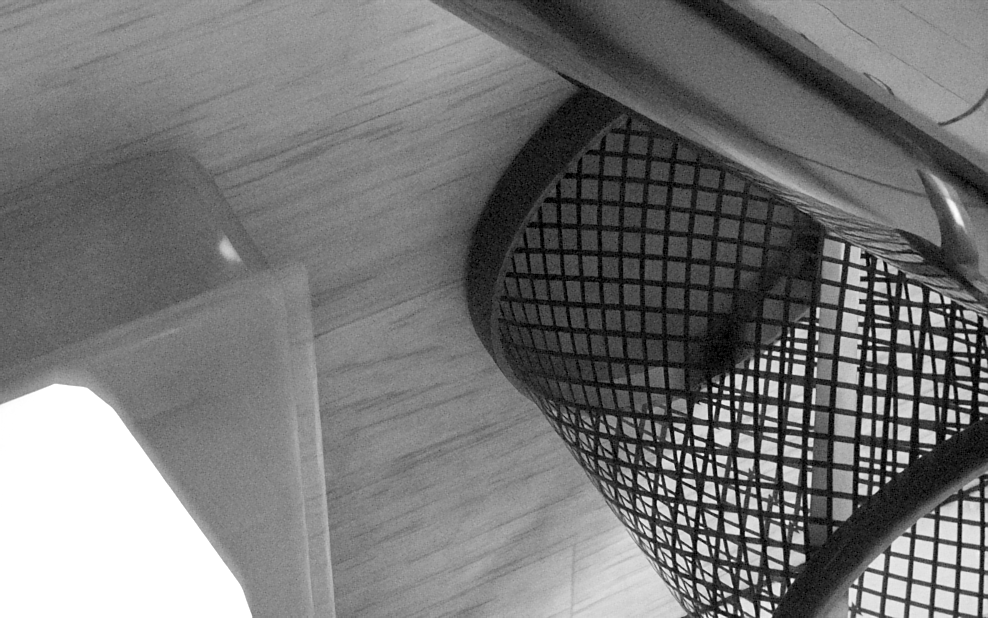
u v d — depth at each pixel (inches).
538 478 19.89
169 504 3.94
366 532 19.29
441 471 19.23
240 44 15.45
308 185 16.53
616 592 21.51
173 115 15.57
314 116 16.14
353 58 15.97
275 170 16.30
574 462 19.97
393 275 17.50
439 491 19.39
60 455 3.64
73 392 3.75
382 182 16.84
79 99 15.13
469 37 16.34
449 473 19.30
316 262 17.05
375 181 16.80
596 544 20.89
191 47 15.28
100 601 3.62
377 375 18.13
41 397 3.69
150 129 15.55
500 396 18.97
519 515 20.09
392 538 19.50
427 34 16.14
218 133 15.85
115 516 3.75
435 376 18.45
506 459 19.52
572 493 20.24
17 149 15.15
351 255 17.17
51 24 14.65
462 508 19.67
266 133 16.04
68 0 14.60
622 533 20.96
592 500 20.44
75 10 14.67
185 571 3.91
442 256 17.62
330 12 15.62
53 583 3.50
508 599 20.80
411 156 16.81
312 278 17.13
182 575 3.90
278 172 16.32
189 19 15.12
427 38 16.16
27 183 15.37
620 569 21.30
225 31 15.32
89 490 3.69
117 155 15.57
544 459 19.76
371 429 18.50
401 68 16.23
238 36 15.40
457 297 17.98
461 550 20.03
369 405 18.31
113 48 14.99
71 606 3.53
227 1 15.17
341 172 16.59
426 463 19.08
